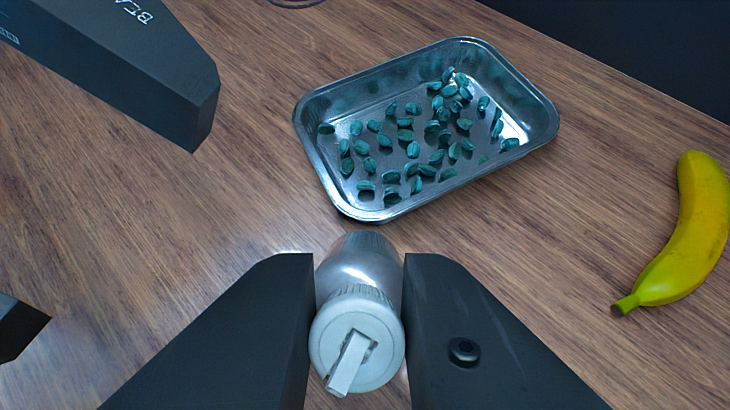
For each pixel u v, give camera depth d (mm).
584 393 67
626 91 389
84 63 96
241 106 407
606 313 280
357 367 91
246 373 69
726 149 347
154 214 344
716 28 319
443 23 459
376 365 94
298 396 82
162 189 358
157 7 99
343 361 91
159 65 93
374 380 94
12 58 471
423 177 348
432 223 325
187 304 300
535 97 341
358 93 377
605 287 290
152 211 346
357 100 383
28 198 361
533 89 345
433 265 102
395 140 371
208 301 301
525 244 311
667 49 356
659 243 305
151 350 284
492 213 326
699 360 261
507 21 455
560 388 68
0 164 384
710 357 261
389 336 93
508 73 361
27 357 286
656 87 385
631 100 382
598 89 392
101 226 341
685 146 351
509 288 293
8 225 347
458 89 401
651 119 369
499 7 458
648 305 268
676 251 272
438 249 312
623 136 360
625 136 360
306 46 451
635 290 270
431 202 335
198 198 350
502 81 372
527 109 355
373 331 93
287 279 95
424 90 403
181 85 93
